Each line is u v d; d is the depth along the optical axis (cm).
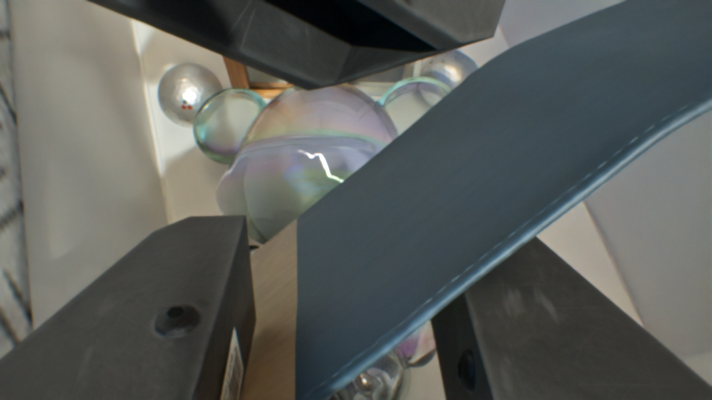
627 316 7.8
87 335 7.3
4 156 15.8
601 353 7.2
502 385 6.7
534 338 7.4
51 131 20.2
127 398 6.4
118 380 6.7
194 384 6.6
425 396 32.1
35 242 16.6
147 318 7.6
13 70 18.3
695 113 7.1
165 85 35.1
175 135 38.0
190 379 6.7
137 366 6.9
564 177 7.8
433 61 36.7
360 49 7.5
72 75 24.0
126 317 7.6
